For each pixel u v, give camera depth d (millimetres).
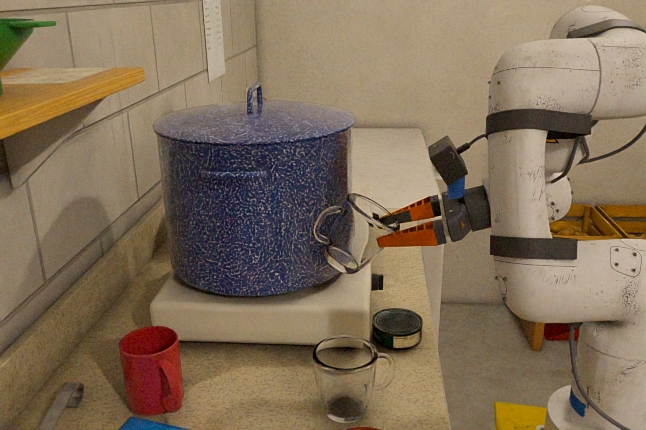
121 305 1179
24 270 924
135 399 865
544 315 591
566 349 2620
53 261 1007
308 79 2711
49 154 859
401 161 2214
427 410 874
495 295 2989
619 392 627
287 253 972
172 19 1572
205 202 947
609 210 2767
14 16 889
